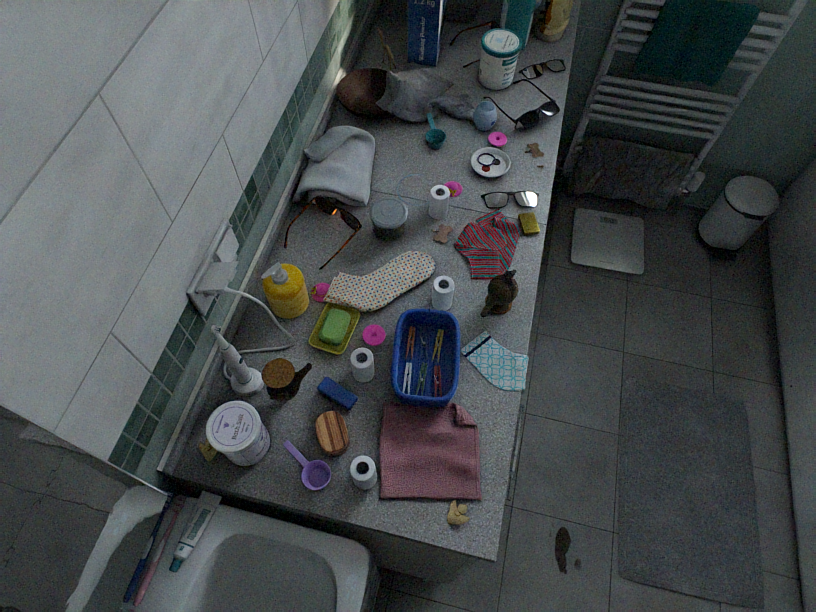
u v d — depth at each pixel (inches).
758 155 87.47
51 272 26.02
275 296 44.29
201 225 38.72
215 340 44.85
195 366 42.39
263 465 41.37
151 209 32.62
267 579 43.47
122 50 27.50
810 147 84.17
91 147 26.83
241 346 46.09
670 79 80.21
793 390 77.92
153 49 29.77
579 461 77.04
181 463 41.38
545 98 61.05
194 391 42.76
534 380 82.81
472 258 50.33
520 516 73.43
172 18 30.79
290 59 47.57
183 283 38.00
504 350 46.06
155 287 34.76
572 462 76.96
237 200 43.36
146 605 38.24
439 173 55.58
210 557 40.11
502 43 58.33
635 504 74.06
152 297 34.67
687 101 78.27
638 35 72.14
